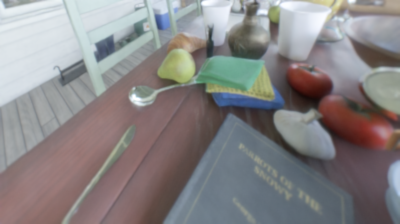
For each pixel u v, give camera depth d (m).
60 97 1.232
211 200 0.159
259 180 0.170
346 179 0.179
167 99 0.307
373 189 0.169
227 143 0.206
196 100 0.298
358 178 0.178
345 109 0.208
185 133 0.244
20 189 0.200
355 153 0.200
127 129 0.259
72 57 1.611
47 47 1.421
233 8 0.678
